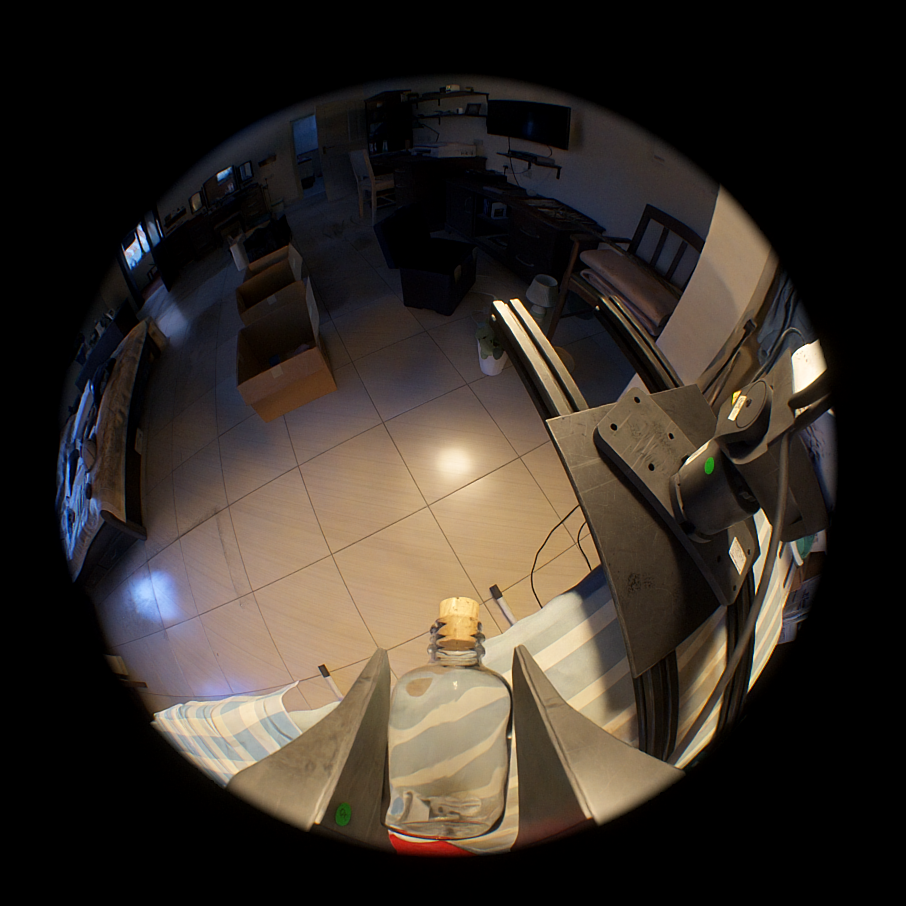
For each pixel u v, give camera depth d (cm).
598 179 93.7
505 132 92.3
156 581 96.1
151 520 109.6
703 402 22.4
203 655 84.7
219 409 135.9
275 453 124.7
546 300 133.7
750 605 14.6
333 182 245.7
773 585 16.7
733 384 98.8
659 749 9.9
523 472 120.3
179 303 202.3
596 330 154.5
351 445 125.6
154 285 284.0
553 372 24.2
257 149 144.8
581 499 18.9
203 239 230.2
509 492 117.2
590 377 139.8
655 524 18.0
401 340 149.1
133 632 76.6
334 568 105.9
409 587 103.7
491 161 146.5
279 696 17.0
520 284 170.1
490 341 120.4
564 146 75.4
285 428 129.6
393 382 138.0
